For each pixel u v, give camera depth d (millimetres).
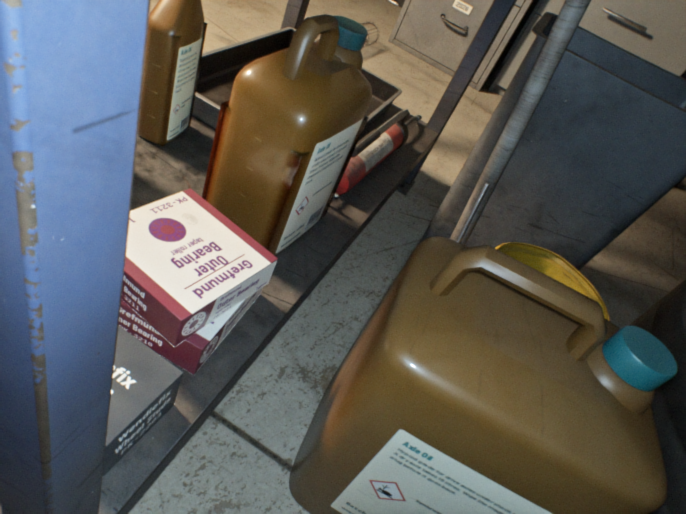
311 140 557
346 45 598
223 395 554
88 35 111
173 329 471
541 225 944
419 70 2048
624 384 465
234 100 564
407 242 1142
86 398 221
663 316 812
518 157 894
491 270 459
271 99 541
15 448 229
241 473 641
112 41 118
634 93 763
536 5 2392
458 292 503
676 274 1518
